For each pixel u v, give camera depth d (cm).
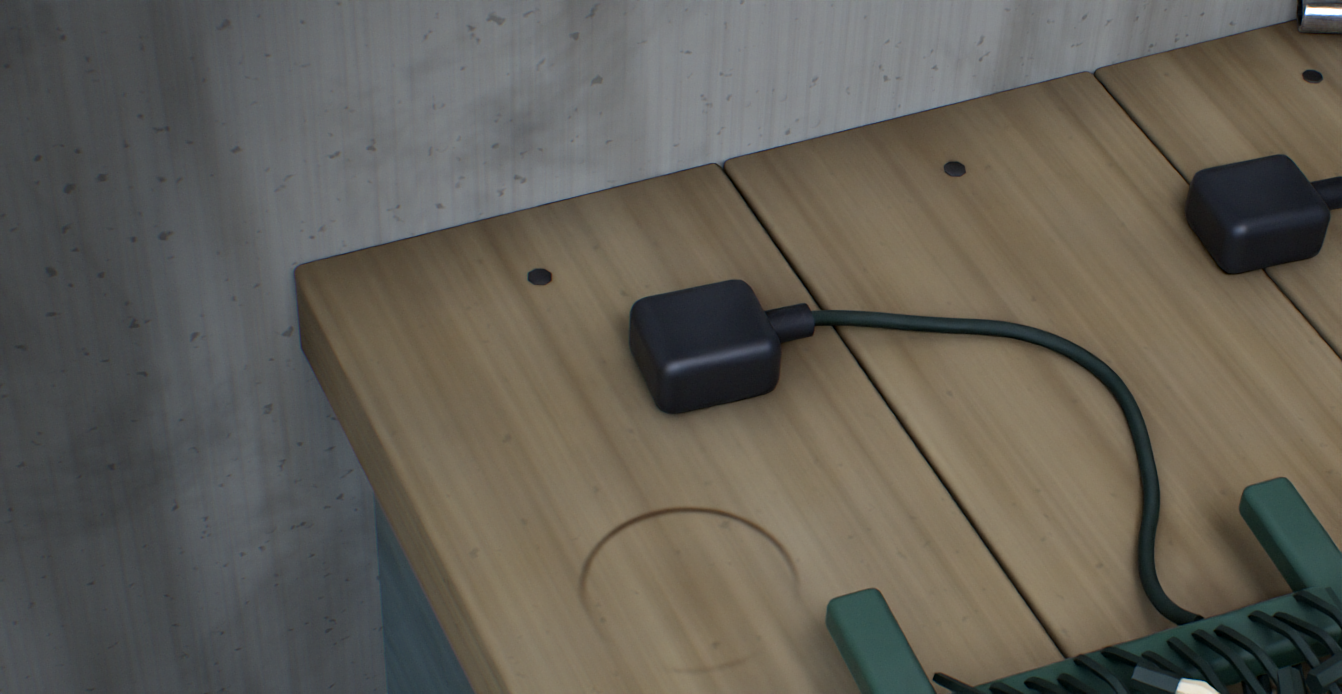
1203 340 85.0
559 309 82.1
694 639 73.1
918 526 77.3
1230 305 86.4
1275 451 81.6
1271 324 86.0
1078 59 94.7
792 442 79.2
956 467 79.3
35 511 83.7
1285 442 82.0
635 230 85.3
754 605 74.2
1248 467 80.9
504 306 81.9
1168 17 95.6
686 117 86.7
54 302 78.5
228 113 77.2
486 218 85.1
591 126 84.8
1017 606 75.5
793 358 81.8
